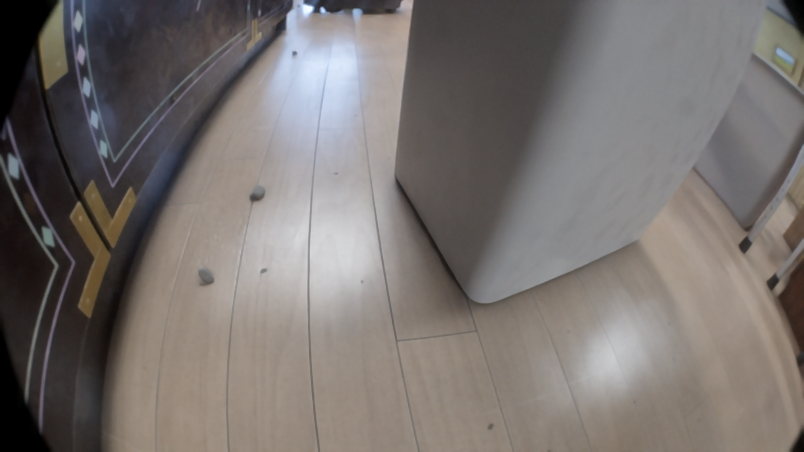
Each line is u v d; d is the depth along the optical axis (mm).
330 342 259
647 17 104
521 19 155
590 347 291
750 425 199
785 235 717
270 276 292
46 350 71
